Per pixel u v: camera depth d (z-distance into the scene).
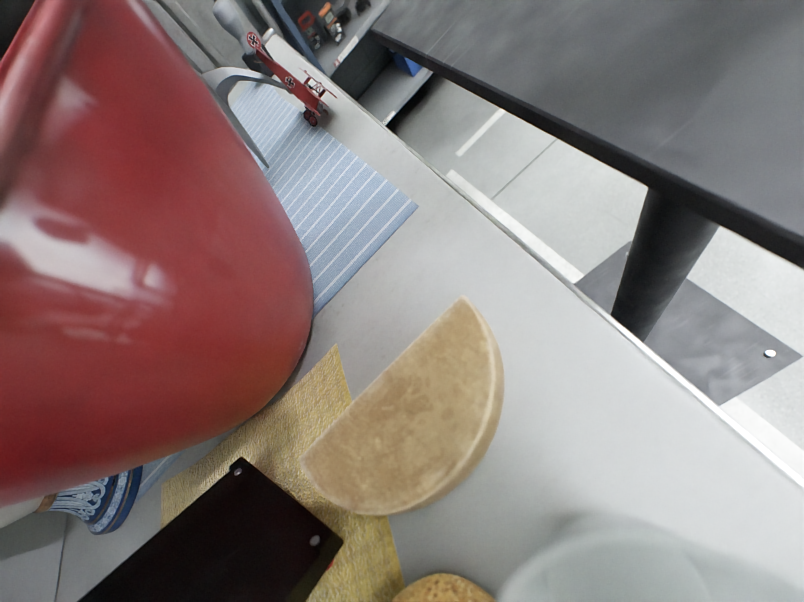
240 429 0.236
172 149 0.098
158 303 0.100
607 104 0.144
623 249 1.020
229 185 0.122
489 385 0.121
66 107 0.073
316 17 1.577
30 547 0.314
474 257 0.177
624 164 0.137
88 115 0.077
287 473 0.199
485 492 0.137
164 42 0.107
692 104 0.125
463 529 0.137
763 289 0.827
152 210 0.093
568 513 0.120
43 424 0.090
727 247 0.893
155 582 0.135
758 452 0.101
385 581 0.146
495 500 0.134
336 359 0.206
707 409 0.109
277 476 0.203
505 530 0.129
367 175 0.251
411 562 0.144
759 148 0.109
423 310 0.184
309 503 0.183
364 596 0.149
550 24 0.177
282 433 0.212
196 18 0.736
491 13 0.207
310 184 0.294
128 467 0.141
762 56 0.117
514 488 0.132
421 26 0.246
